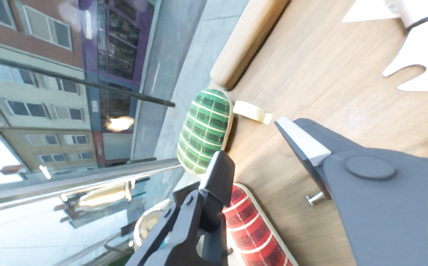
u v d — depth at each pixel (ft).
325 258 0.360
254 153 0.604
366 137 0.311
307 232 0.405
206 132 0.570
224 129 0.587
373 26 0.300
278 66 0.519
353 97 0.334
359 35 0.322
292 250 0.437
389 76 0.280
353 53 0.333
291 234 0.446
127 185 0.981
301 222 0.423
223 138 0.609
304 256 0.405
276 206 0.500
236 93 0.714
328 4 0.378
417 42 0.237
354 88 0.332
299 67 0.452
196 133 0.602
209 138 0.574
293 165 0.460
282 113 0.503
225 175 0.211
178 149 0.769
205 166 0.620
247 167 0.632
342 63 0.353
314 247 0.385
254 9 0.479
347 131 0.343
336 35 0.364
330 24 0.375
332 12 0.370
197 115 0.591
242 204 0.479
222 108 0.551
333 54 0.371
